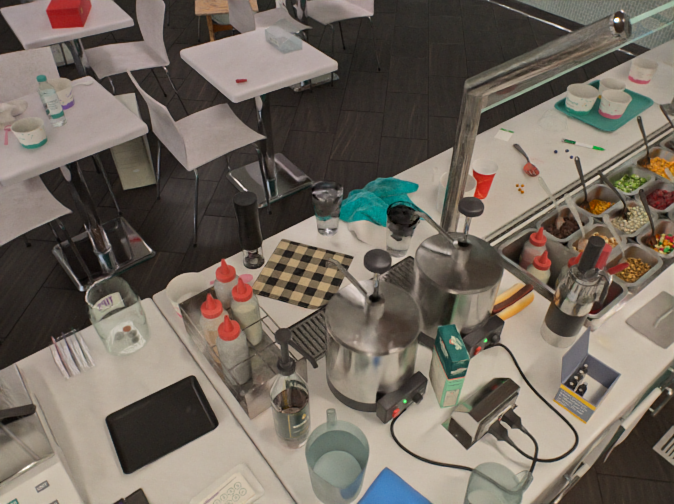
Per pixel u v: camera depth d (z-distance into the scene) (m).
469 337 1.233
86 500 1.044
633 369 1.267
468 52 4.529
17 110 2.258
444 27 4.902
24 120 2.124
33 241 2.843
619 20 0.889
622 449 2.047
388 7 5.240
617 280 1.464
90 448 1.119
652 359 1.287
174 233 2.895
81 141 2.146
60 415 1.172
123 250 2.759
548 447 1.128
